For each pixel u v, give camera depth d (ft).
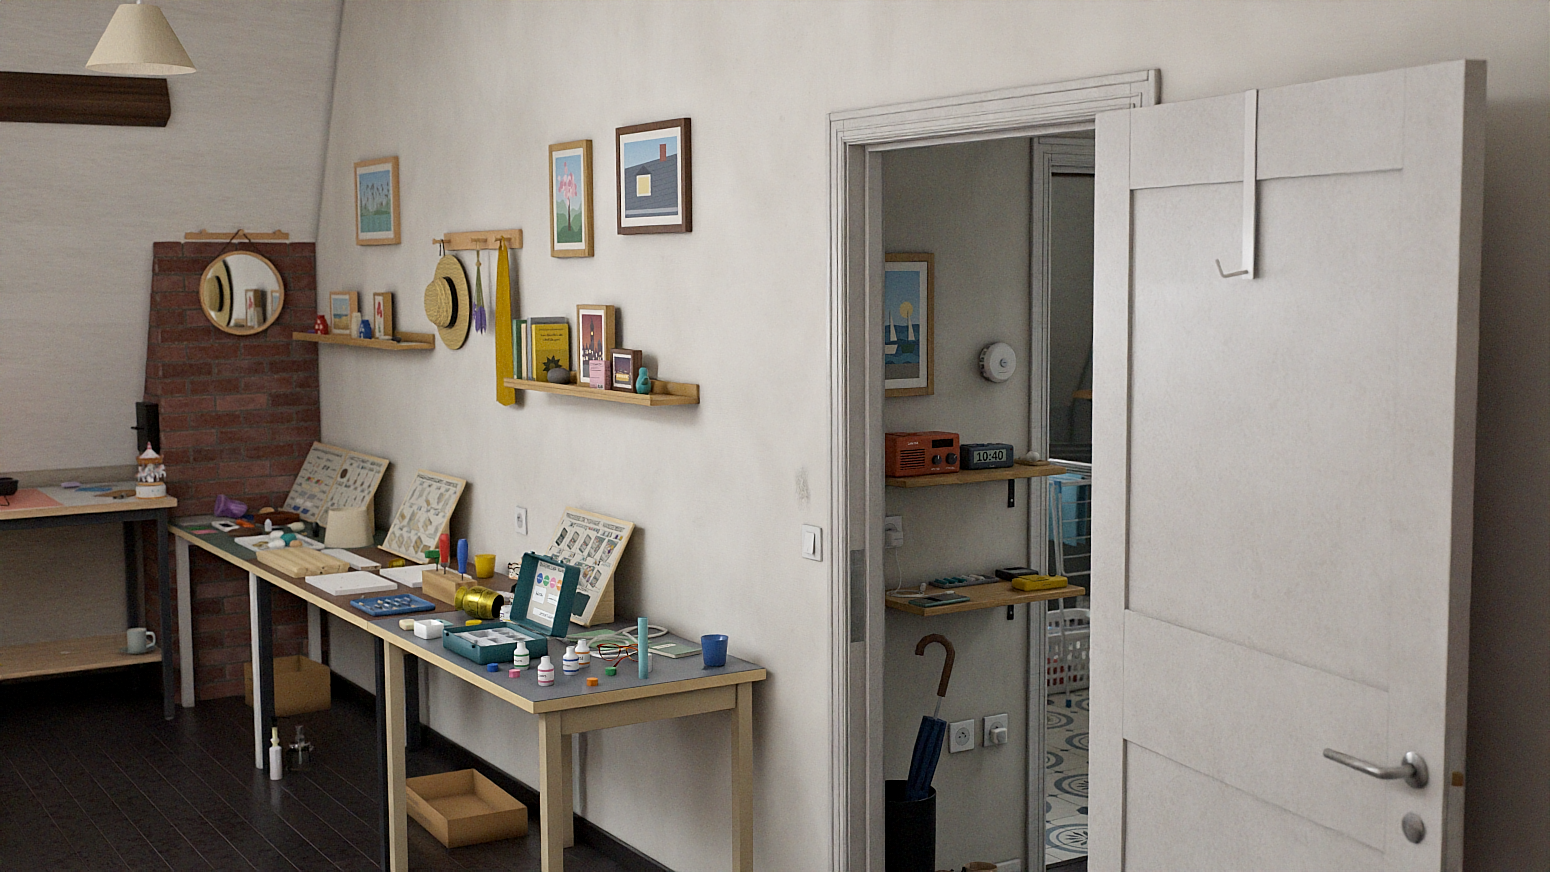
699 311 15.517
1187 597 10.113
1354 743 8.804
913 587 15.821
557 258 17.902
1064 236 31.468
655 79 15.956
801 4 13.883
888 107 12.915
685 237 15.654
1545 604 8.644
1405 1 9.133
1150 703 10.455
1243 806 9.710
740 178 14.807
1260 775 9.513
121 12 15.284
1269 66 9.922
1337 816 8.945
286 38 22.830
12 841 18.207
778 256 14.374
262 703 20.515
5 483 23.102
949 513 16.043
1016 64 11.749
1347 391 8.785
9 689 24.104
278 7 22.580
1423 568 8.303
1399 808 8.522
